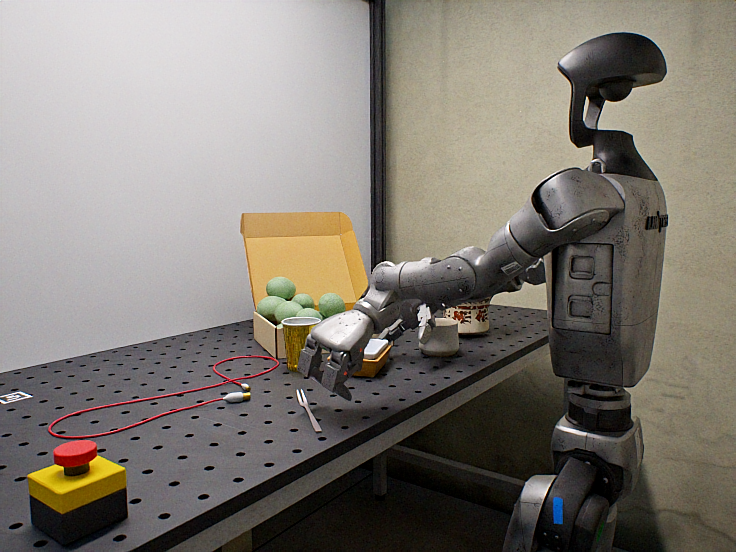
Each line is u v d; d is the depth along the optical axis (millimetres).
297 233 1558
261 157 1658
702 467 1723
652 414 1787
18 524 613
